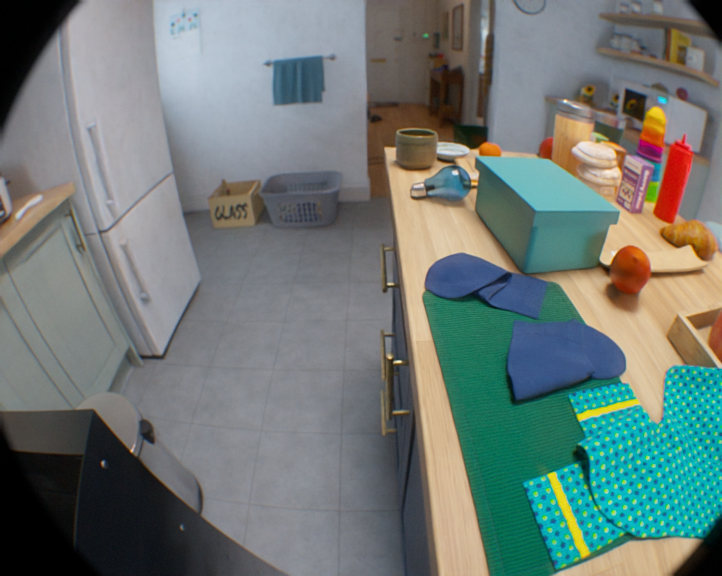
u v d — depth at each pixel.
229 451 1.127
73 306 0.958
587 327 0.340
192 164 2.521
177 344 1.542
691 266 0.427
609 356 0.305
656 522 0.163
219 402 1.300
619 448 0.209
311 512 0.969
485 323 0.353
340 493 1.031
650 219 0.583
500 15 1.989
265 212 2.663
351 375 1.443
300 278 1.977
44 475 0.282
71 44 0.635
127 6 0.850
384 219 2.536
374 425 1.253
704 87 1.234
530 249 0.405
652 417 0.247
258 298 1.835
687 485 0.179
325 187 2.630
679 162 0.504
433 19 5.820
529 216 0.385
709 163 1.347
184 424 1.195
